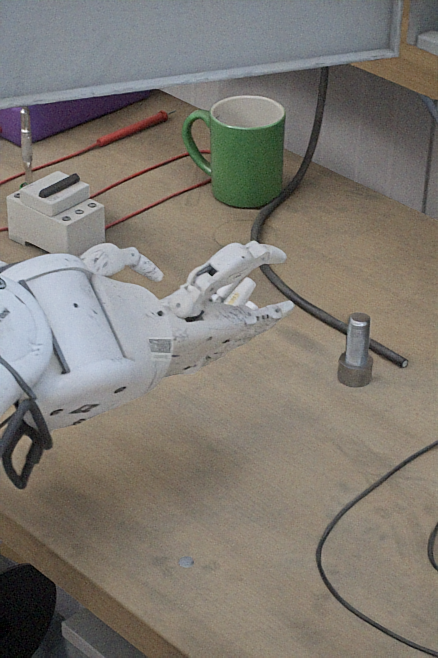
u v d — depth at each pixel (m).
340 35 1.260
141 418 1.304
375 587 1.139
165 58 1.216
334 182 1.661
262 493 1.226
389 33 1.276
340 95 2.021
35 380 0.919
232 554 1.165
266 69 1.241
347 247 1.547
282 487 1.232
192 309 1.061
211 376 1.357
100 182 1.649
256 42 1.237
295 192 1.640
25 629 1.907
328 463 1.259
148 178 1.659
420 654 1.083
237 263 1.066
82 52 1.189
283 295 1.470
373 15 1.261
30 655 1.939
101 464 1.251
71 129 1.752
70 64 1.191
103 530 1.185
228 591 1.132
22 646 1.917
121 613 1.125
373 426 1.302
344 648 1.087
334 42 1.262
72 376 0.946
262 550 1.170
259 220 1.569
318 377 1.359
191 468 1.250
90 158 1.694
